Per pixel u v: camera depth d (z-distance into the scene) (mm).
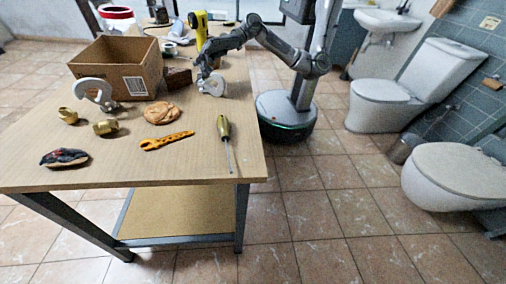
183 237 908
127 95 648
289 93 1869
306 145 1737
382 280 1043
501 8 1296
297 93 1619
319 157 1644
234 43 675
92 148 503
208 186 1111
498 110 1309
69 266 1003
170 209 999
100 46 717
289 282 1005
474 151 1149
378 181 1503
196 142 543
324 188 1429
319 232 1196
